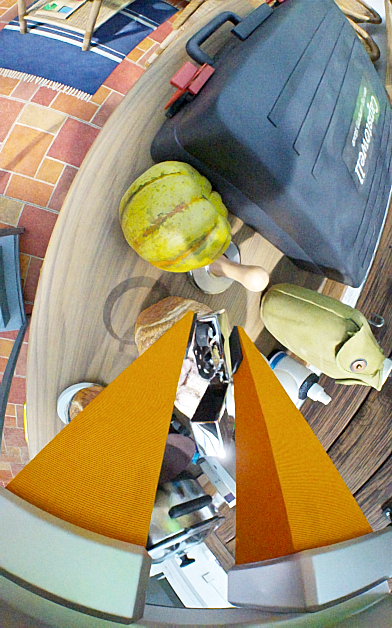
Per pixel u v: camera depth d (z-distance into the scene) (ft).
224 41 0.385
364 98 0.407
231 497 1.314
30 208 2.209
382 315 1.154
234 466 1.289
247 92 0.261
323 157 0.426
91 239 0.583
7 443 3.203
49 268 0.544
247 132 0.308
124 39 1.336
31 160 1.881
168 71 0.406
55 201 2.379
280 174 0.393
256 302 1.107
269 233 0.825
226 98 0.257
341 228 0.607
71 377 0.724
